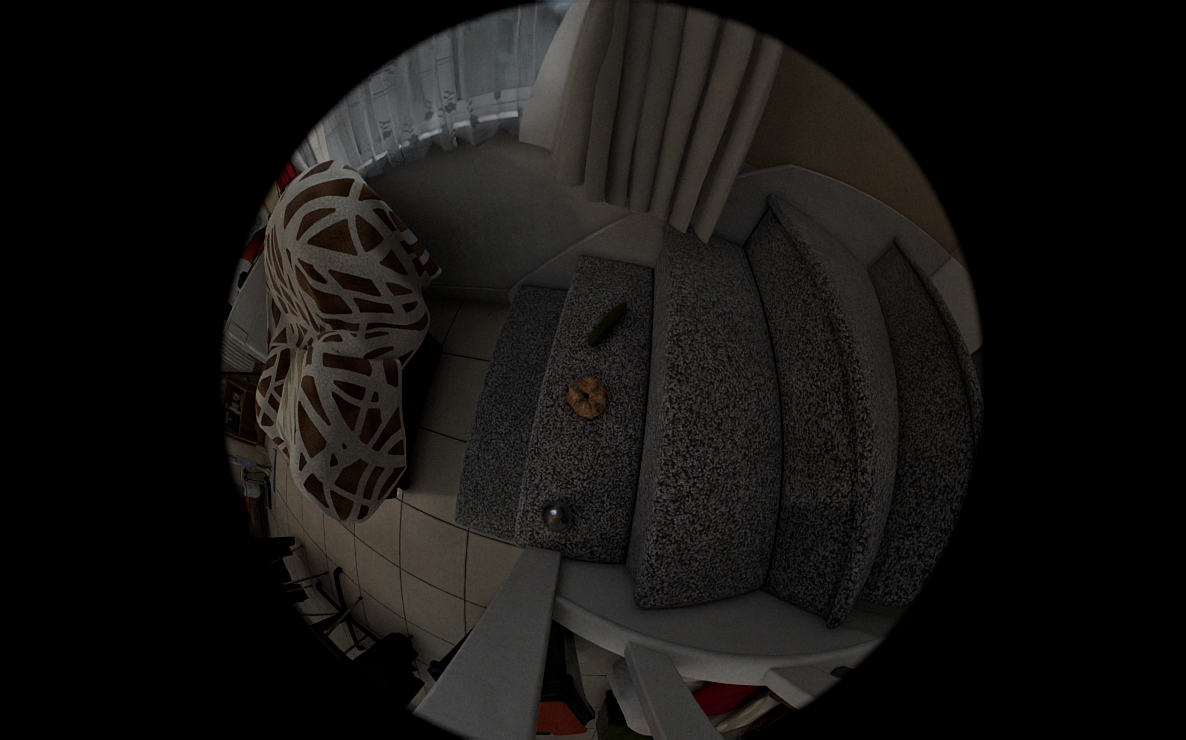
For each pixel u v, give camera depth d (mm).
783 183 310
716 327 396
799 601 152
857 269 320
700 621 189
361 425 402
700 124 193
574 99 170
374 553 523
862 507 128
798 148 212
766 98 92
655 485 307
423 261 491
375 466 452
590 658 504
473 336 954
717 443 321
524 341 762
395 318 459
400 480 621
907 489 98
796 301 334
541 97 202
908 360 174
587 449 483
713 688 137
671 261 449
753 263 482
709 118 174
